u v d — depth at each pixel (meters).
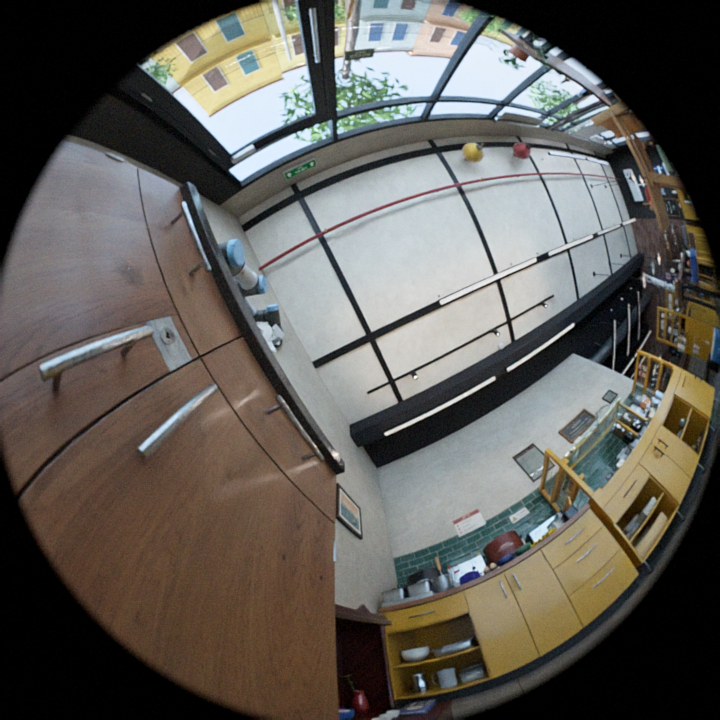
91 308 0.106
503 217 2.076
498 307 2.439
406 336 2.493
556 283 2.356
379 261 2.227
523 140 1.605
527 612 0.389
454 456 2.579
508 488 1.761
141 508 0.099
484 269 2.289
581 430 1.660
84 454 0.067
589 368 2.238
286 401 0.480
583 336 2.652
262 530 0.224
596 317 2.536
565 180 1.773
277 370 0.467
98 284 0.116
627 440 0.949
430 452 2.859
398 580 1.421
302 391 1.842
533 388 2.757
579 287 2.378
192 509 0.152
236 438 0.281
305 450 0.466
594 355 2.526
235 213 1.830
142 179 0.175
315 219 2.045
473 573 0.841
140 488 0.109
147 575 0.059
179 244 0.289
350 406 2.720
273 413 0.416
